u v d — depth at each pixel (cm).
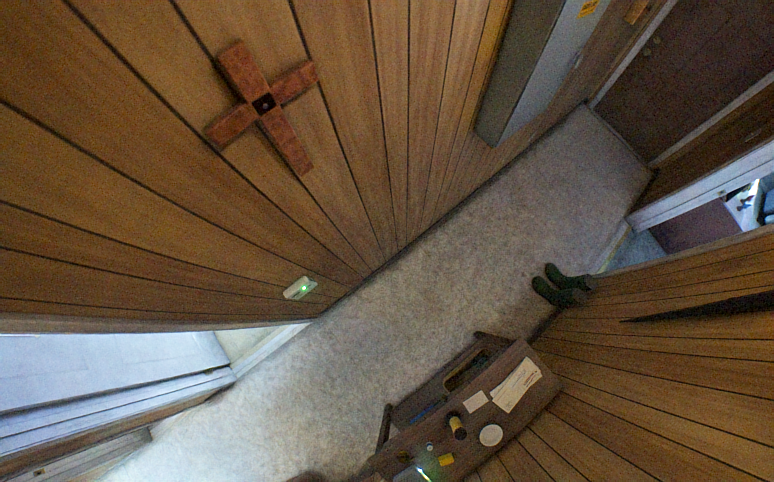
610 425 62.2
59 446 49.2
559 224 203.2
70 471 77.3
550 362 128.6
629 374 74.2
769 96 92.2
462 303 186.4
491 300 186.3
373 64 42.2
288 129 39.5
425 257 197.7
